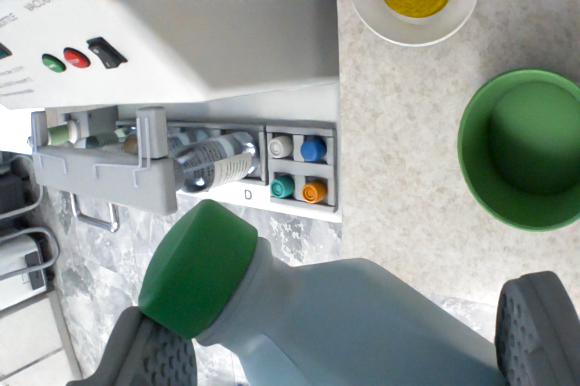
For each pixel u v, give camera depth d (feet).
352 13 1.264
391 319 0.276
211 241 0.273
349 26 1.281
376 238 1.424
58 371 9.876
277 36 1.346
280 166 1.922
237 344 0.292
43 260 9.959
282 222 5.486
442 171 1.250
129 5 0.902
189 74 1.098
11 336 8.731
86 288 8.901
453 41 1.129
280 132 1.879
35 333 9.297
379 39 1.244
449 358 0.271
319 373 0.268
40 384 9.411
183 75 1.091
